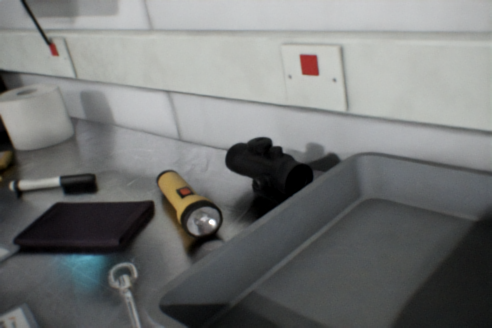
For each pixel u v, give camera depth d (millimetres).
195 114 917
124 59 896
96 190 789
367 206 622
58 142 1021
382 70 572
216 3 763
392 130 660
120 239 632
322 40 609
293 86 658
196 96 893
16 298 562
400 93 570
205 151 869
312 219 575
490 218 553
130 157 894
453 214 578
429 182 588
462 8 536
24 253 647
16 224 724
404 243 543
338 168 608
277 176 631
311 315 464
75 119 1155
